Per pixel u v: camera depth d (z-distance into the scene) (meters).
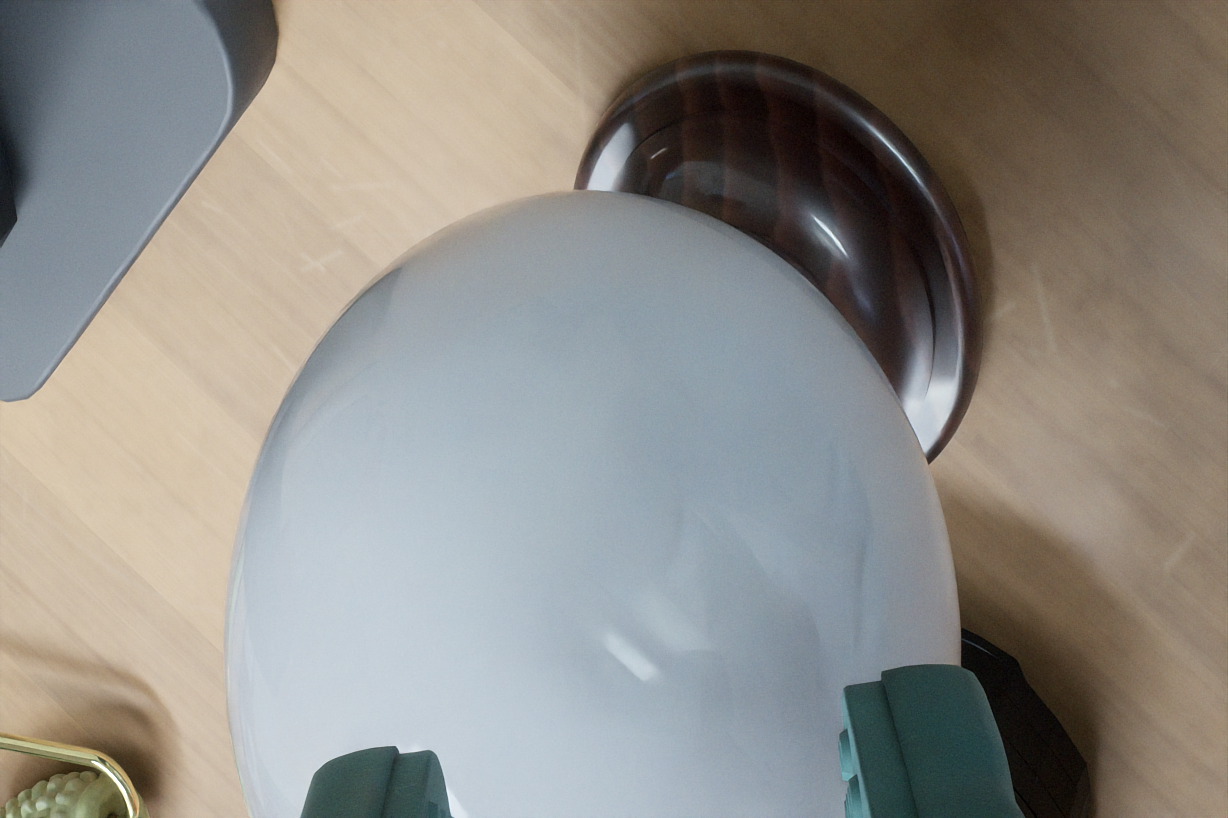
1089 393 0.282
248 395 0.362
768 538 0.223
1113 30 0.257
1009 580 0.302
